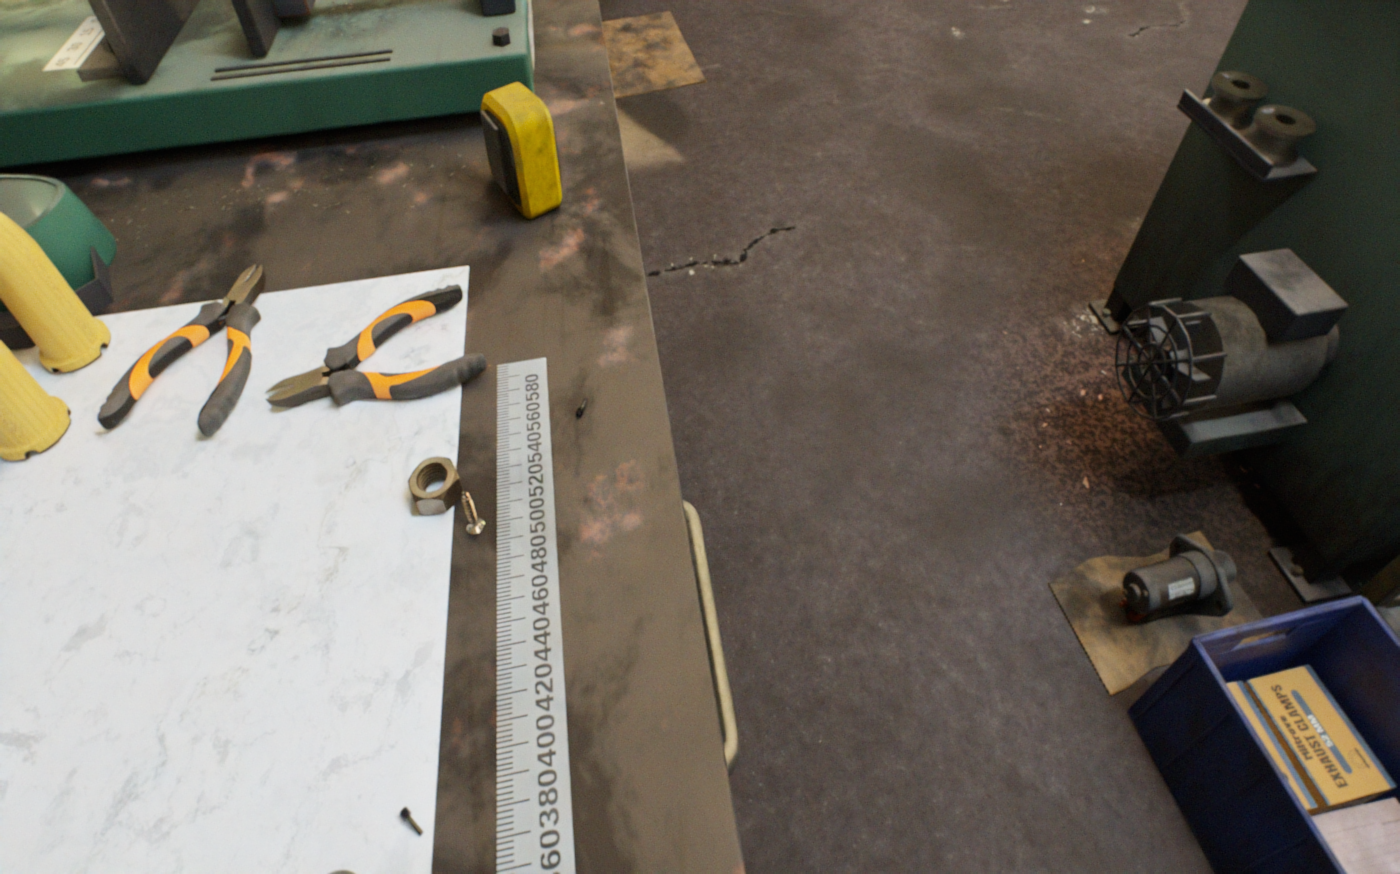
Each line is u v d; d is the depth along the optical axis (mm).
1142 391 1368
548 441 382
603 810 274
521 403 399
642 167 2244
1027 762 1163
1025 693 1229
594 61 646
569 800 276
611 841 268
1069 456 1527
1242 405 1307
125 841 271
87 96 524
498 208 514
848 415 1613
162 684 308
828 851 1095
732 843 266
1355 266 1173
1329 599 1316
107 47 545
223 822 274
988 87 2480
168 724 297
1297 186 1255
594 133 572
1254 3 1297
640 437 384
